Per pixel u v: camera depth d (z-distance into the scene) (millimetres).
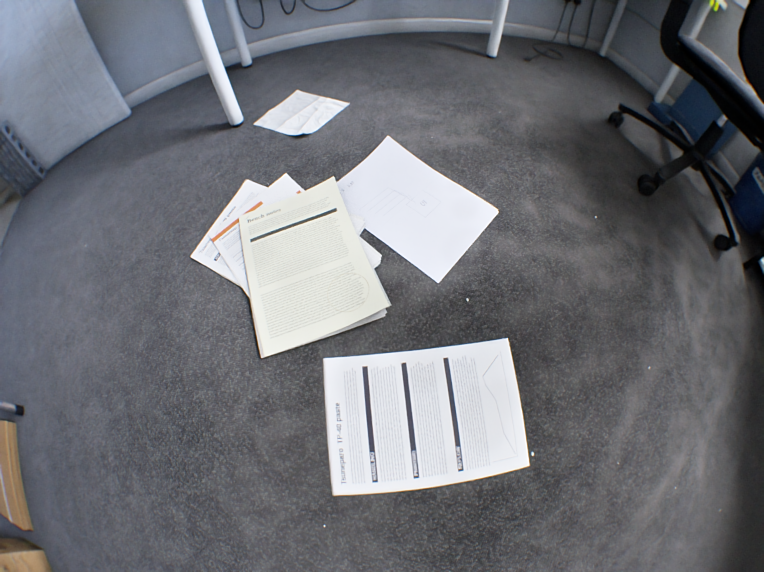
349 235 526
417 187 590
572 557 281
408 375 432
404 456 379
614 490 326
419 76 813
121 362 424
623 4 763
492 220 556
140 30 618
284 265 502
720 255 533
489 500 345
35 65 361
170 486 336
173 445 369
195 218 568
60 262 529
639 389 401
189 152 674
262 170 623
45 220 613
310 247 517
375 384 426
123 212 591
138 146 721
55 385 383
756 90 178
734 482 254
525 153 650
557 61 971
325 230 532
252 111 742
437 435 391
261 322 458
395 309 478
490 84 806
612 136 723
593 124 743
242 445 380
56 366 403
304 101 749
